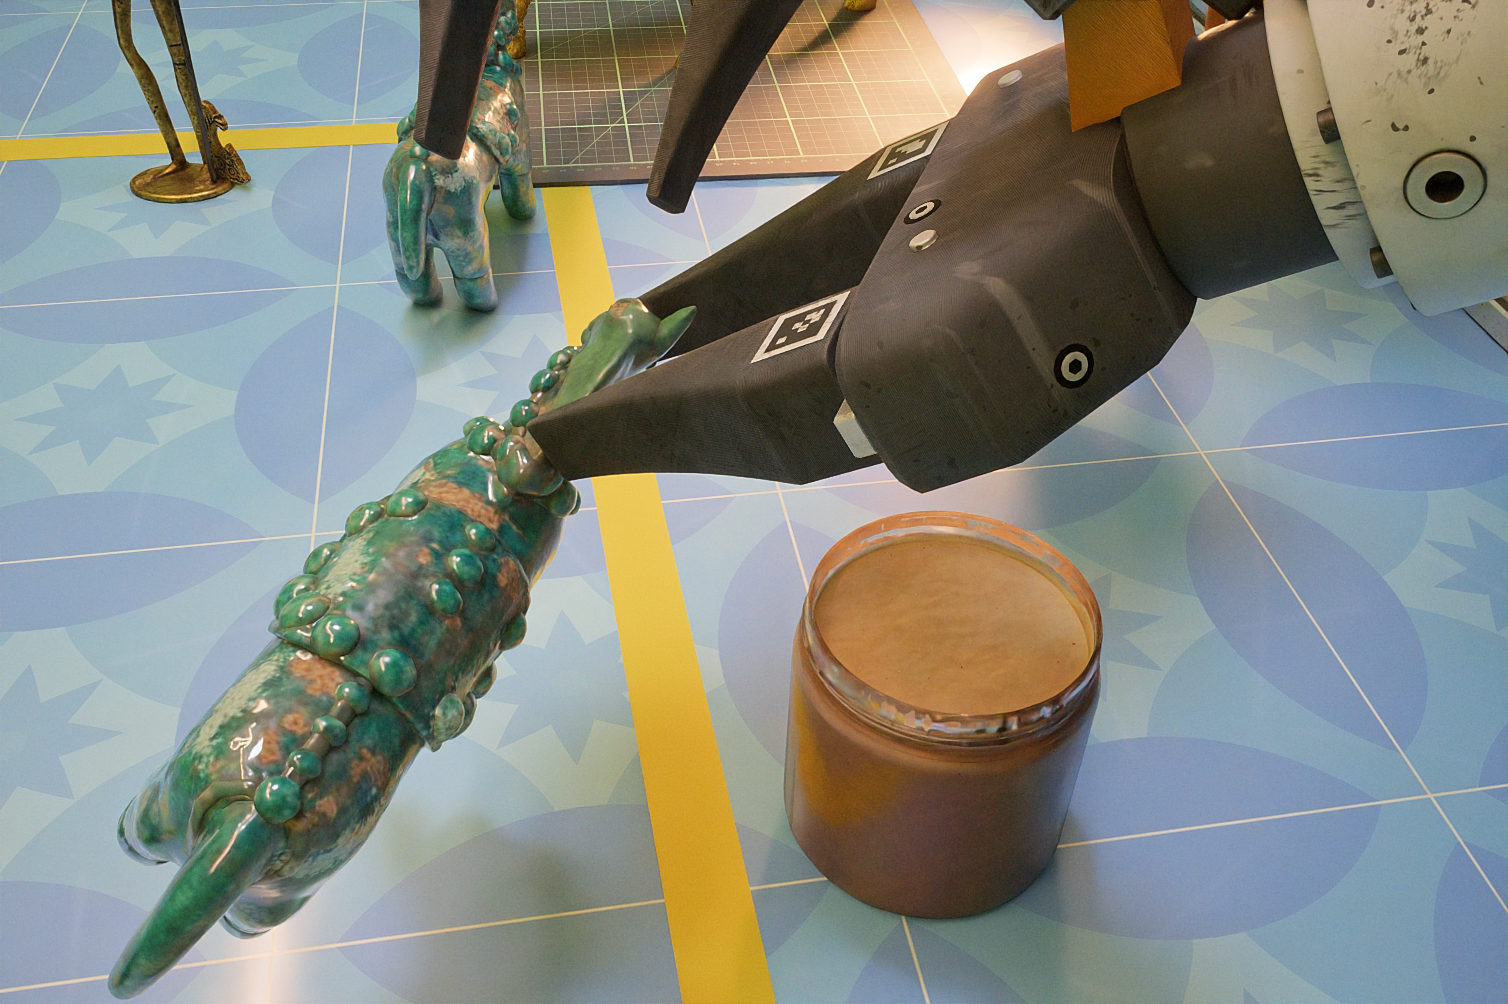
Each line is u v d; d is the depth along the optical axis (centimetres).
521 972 41.5
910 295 25.0
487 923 42.7
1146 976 42.0
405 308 68.7
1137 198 25.8
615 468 33.8
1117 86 25.7
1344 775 48.1
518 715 49.0
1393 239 22.9
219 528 56.0
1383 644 53.0
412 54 91.9
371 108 85.6
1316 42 22.3
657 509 57.7
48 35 92.5
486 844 44.9
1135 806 46.8
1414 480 60.7
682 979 41.4
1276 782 47.8
